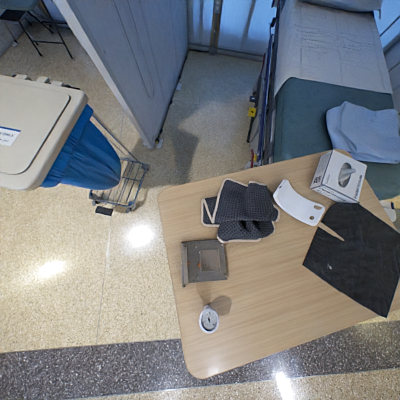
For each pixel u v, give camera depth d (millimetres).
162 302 1099
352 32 930
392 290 384
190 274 374
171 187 455
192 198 446
